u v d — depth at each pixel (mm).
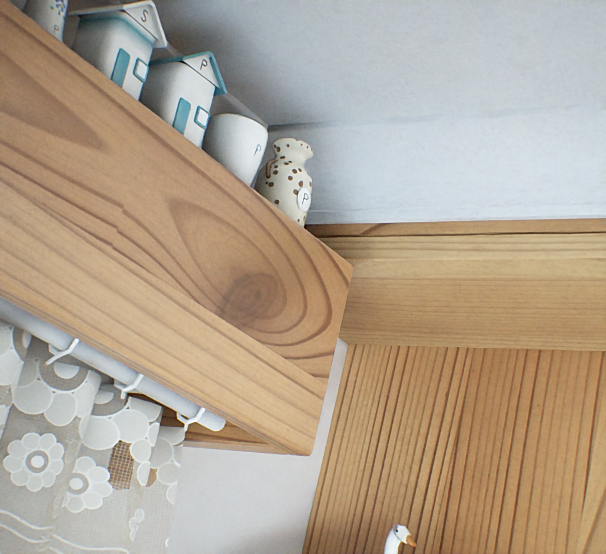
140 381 932
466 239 1054
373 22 936
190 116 896
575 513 1136
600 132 987
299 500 1250
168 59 894
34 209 780
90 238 815
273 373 954
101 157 822
